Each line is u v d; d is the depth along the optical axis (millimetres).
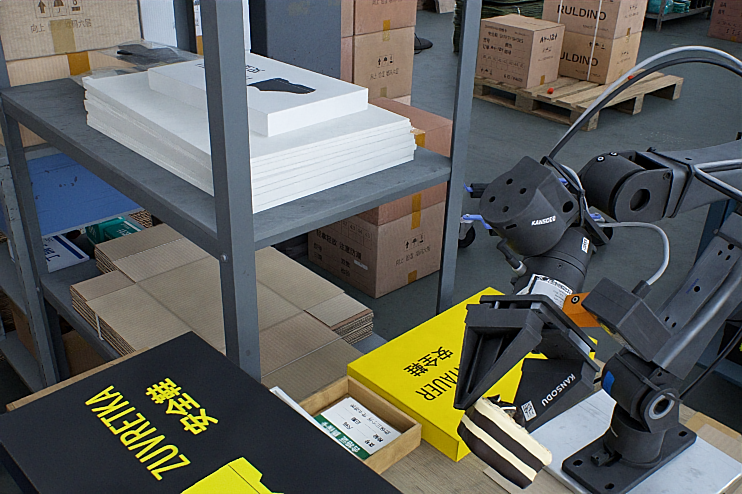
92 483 582
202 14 824
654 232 3345
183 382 696
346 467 605
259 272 1637
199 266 1652
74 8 1596
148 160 1182
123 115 1212
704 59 682
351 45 3498
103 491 575
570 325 662
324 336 1428
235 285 968
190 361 724
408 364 1053
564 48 5116
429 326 1140
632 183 681
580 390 680
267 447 623
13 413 650
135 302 1513
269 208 1037
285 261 1685
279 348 1388
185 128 1101
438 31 7079
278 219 1007
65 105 1419
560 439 957
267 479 591
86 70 1667
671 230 3369
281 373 1322
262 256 1703
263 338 1415
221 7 804
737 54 6604
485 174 3898
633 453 897
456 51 6265
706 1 8214
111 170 1169
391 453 912
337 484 589
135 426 641
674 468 917
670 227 3396
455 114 1199
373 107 1222
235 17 820
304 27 2677
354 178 1139
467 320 664
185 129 1098
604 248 3190
